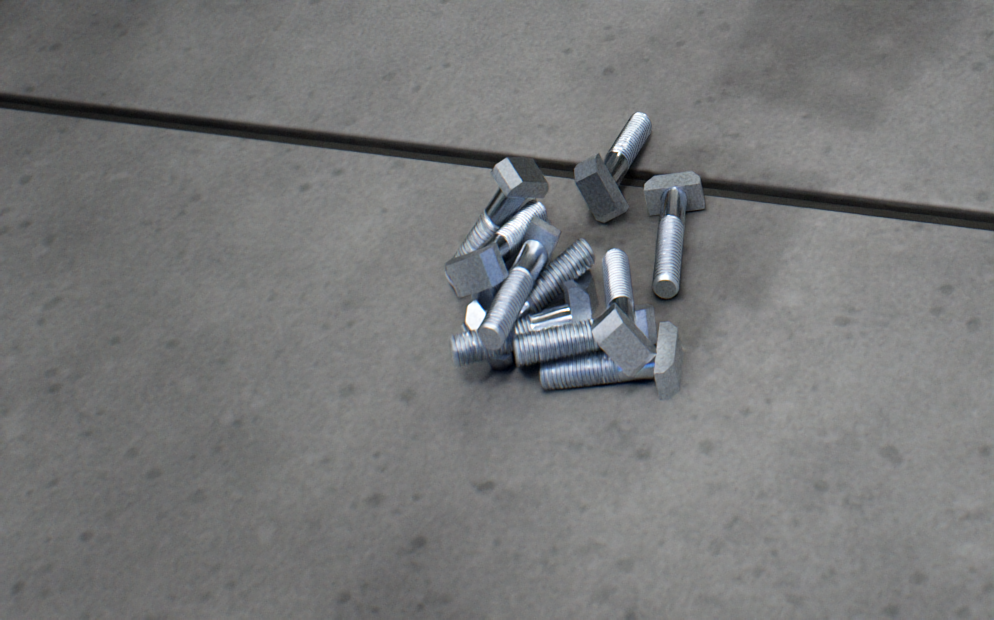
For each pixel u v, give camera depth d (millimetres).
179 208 904
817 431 735
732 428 744
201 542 744
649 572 698
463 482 745
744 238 824
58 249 896
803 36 926
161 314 849
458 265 776
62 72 1007
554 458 747
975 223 816
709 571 693
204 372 816
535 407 769
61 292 872
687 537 707
